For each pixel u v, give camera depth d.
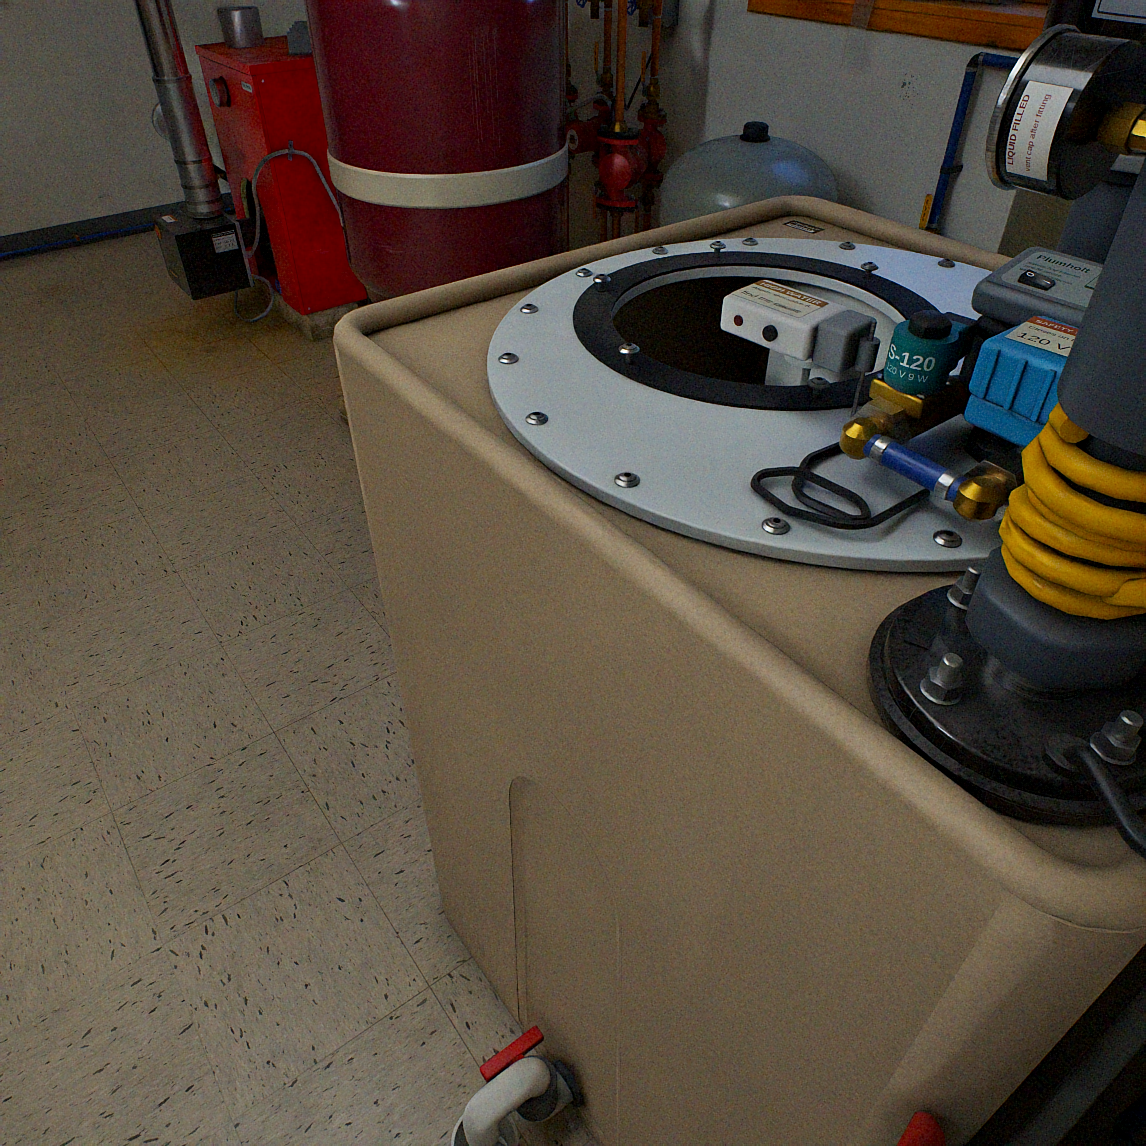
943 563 0.497
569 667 0.600
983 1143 1.112
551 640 0.607
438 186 1.812
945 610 0.443
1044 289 0.538
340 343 0.723
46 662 1.802
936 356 0.513
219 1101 1.157
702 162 1.890
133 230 3.910
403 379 0.658
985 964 0.370
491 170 1.821
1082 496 0.325
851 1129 0.527
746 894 0.519
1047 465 0.340
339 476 2.345
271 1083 1.174
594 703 0.590
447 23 1.629
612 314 0.770
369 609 1.926
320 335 3.006
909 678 0.407
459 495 0.640
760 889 0.503
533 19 1.707
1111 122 0.291
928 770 0.371
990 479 0.483
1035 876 0.334
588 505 0.529
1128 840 0.332
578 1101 1.107
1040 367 0.445
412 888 1.400
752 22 2.195
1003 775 0.371
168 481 2.332
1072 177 0.304
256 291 3.372
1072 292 0.533
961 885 0.362
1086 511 0.321
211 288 2.845
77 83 3.507
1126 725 0.358
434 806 1.112
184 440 2.498
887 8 1.890
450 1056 1.201
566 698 0.625
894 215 2.087
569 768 0.675
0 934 1.340
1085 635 0.354
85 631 1.875
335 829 1.487
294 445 2.472
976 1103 0.444
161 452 2.448
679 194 1.906
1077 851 0.362
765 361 1.156
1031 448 0.351
